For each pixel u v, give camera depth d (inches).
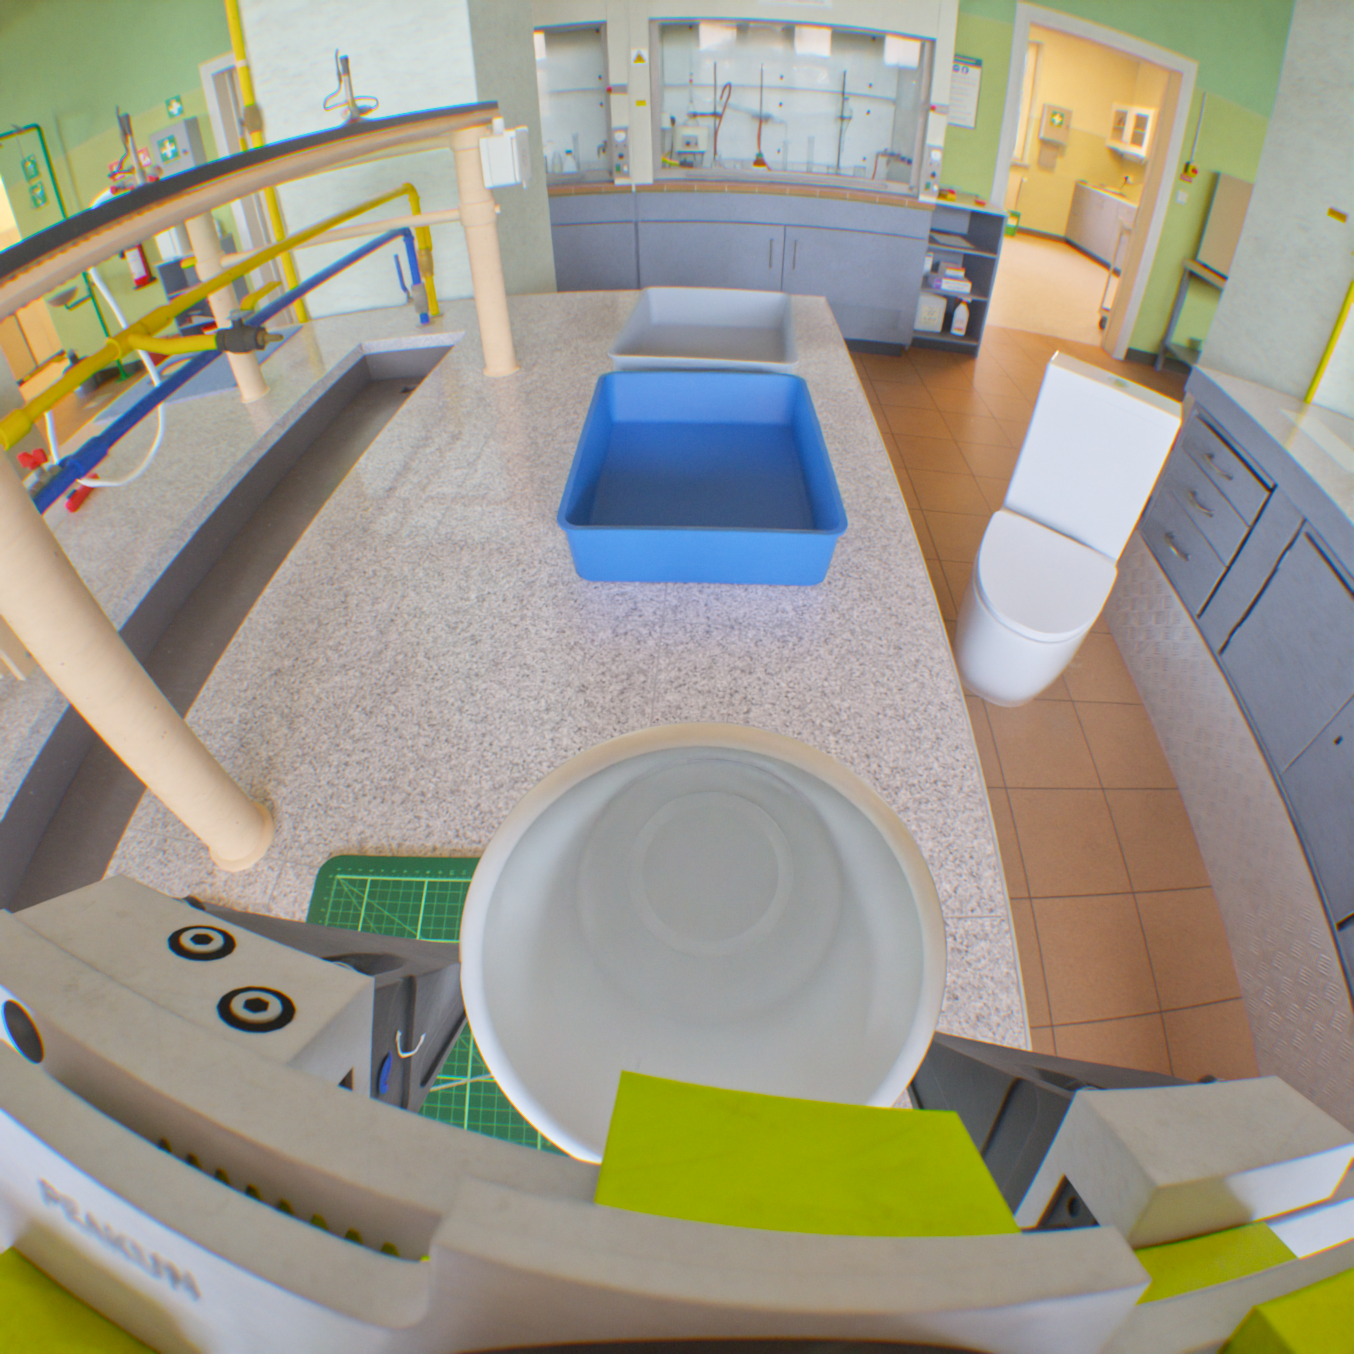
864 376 122.90
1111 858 54.10
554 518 31.33
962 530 87.79
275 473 42.64
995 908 18.01
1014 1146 2.87
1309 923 36.74
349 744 22.69
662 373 35.34
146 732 14.60
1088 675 69.40
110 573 30.95
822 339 47.31
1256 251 54.69
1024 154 236.68
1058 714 65.80
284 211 51.81
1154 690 64.29
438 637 26.17
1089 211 230.48
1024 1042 15.26
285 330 57.38
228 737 22.95
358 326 55.31
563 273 121.54
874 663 24.68
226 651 26.13
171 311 24.03
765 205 108.41
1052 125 214.63
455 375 44.26
